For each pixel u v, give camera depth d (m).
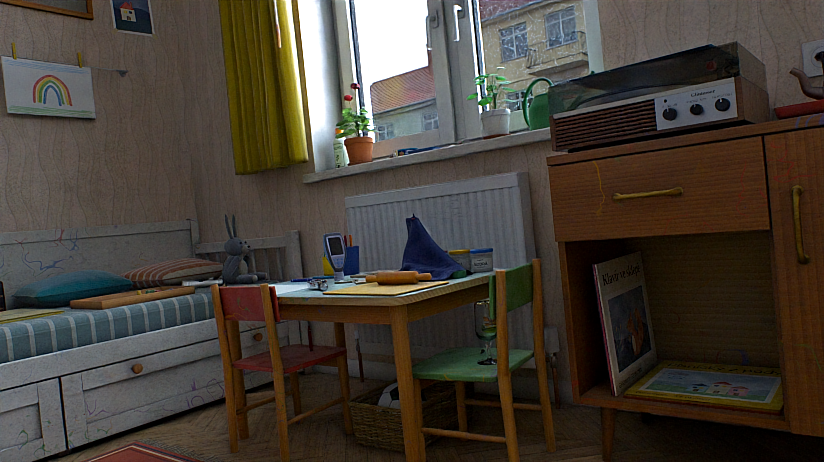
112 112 2.884
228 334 1.845
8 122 2.541
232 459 1.695
